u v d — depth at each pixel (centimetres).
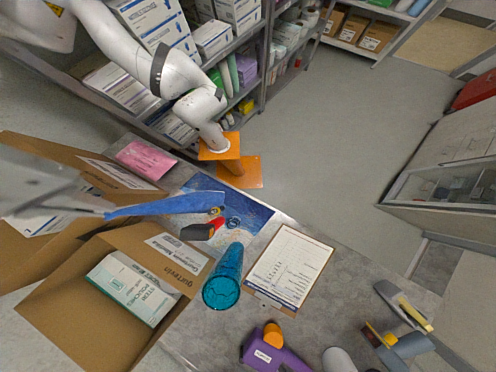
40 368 24.7
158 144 125.2
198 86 36.1
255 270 42.6
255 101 150.9
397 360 32.5
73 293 33.4
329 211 133.0
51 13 21.5
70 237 29.0
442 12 201.6
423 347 34.2
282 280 41.9
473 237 94.6
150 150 49.0
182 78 32.3
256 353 34.9
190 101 33.7
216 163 145.4
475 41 190.9
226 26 62.9
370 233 127.6
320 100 166.9
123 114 55.7
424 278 110.8
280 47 110.9
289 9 112.0
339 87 171.8
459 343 80.2
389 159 146.4
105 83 46.5
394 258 122.1
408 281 41.9
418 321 34.2
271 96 152.1
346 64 181.6
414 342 35.0
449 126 129.2
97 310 32.7
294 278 42.0
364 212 132.5
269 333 36.5
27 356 25.2
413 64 180.8
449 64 180.4
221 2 59.2
